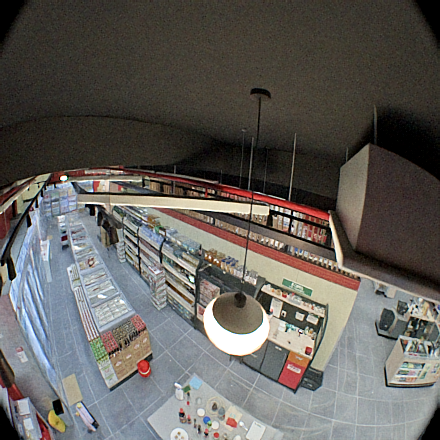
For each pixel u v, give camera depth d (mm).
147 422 1684
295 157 1976
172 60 413
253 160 2331
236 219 1796
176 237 3910
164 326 3633
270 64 387
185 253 3589
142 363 2387
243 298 771
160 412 1348
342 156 1246
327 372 2581
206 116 1070
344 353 2896
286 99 592
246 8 207
